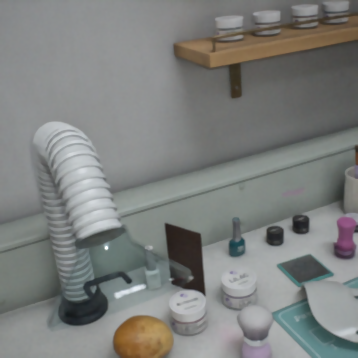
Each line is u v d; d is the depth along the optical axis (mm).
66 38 790
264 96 989
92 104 847
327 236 953
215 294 827
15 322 805
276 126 1028
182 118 929
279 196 991
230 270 812
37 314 819
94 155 534
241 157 1018
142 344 671
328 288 737
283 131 1040
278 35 848
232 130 985
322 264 868
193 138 954
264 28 786
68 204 510
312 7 866
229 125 978
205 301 748
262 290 825
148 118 900
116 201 885
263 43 796
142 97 881
